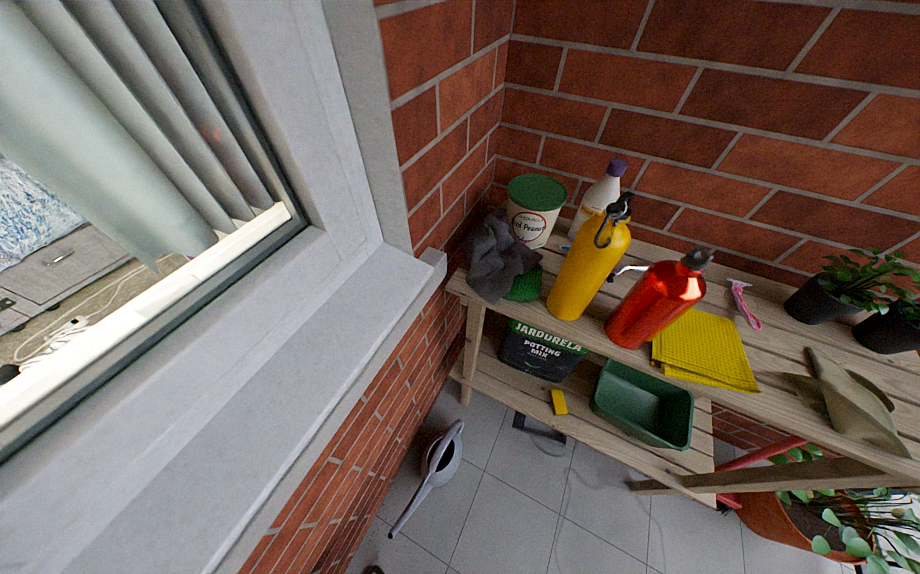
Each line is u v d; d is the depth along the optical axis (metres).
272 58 0.234
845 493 0.870
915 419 0.440
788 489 0.572
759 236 0.580
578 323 0.534
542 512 1.001
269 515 0.324
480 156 0.625
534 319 0.537
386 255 0.497
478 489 1.038
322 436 0.366
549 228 0.615
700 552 0.945
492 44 0.481
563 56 0.516
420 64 0.336
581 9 0.463
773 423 0.440
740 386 0.454
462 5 0.367
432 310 0.721
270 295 0.317
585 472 1.077
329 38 0.286
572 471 1.077
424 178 0.442
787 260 0.589
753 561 0.934
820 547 0.750
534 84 0.566
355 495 0.714
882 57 0.372
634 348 0.496
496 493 1.032
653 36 0.449
